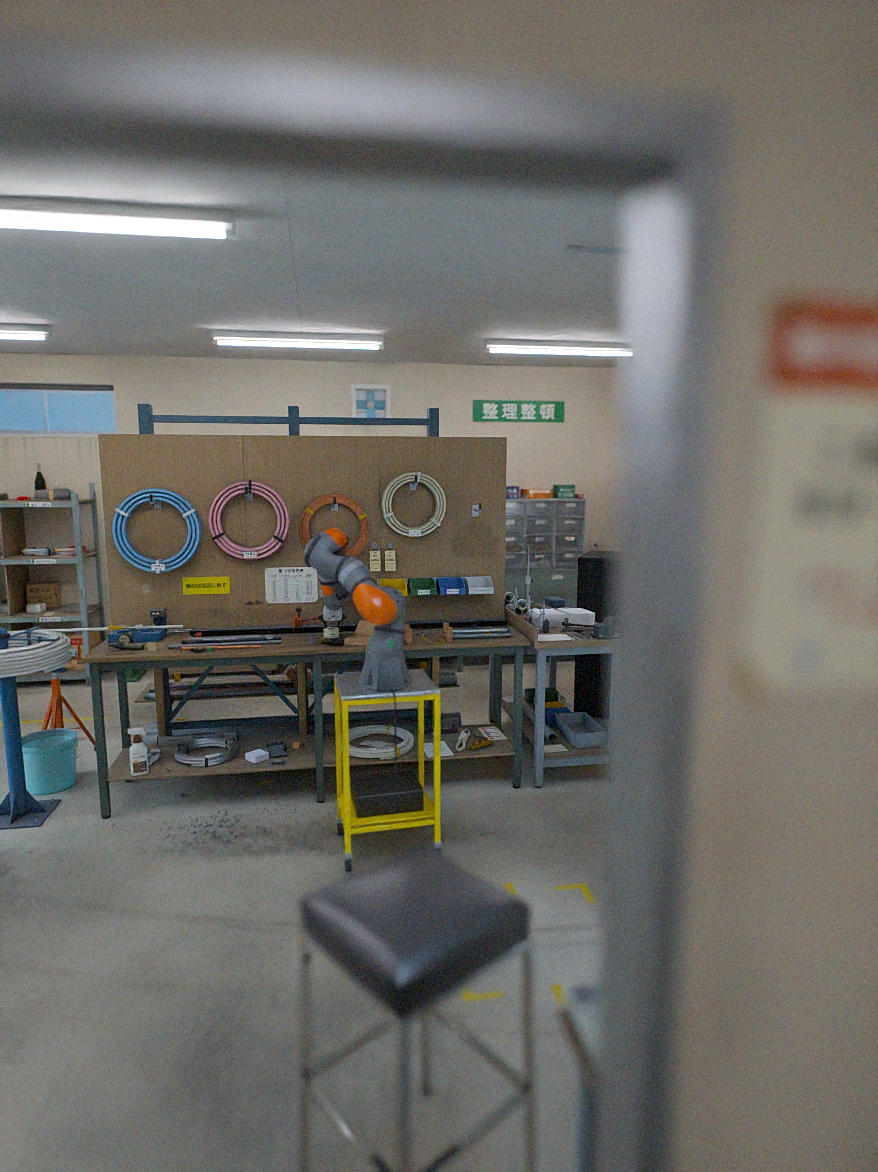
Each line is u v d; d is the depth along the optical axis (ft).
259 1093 6.640
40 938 8.876
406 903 5.243
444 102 1.846
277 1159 5.998
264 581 13.502
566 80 1.899
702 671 2.230
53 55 1.690
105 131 1.862
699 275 2.025
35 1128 6.286
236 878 10.199
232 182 8.230
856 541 2.238
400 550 13.837
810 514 2.200
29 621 19.037
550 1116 6.398
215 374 20.375
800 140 2.027
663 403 2.127
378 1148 6.095
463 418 21.716
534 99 1.881
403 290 13.001
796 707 2.305
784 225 2.057
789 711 2.303
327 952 5.081
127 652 11.854
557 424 22.221
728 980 2.423
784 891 2.406
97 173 7.982
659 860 2.293
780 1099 2.537
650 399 2.209
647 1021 2.379
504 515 14.070
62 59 1.694
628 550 2.396
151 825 11.754
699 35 1.940
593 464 22.606
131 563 12.846
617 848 2.551
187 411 20.402
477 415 21.760
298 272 11.851
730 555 2.186
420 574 13.973
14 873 10.334
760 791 2.331
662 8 1.911
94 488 20.307
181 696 14.097
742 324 2.081
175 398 20.298
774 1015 2.477
